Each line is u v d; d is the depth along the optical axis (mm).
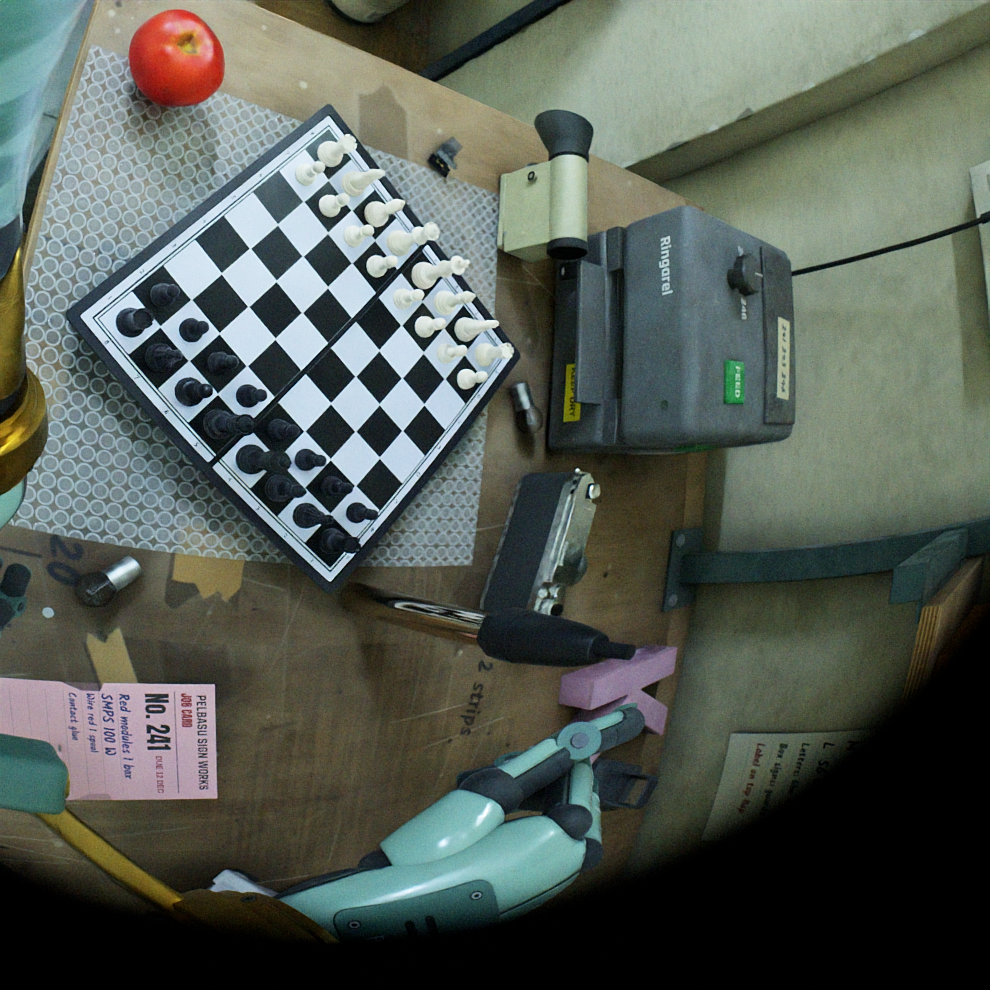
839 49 663
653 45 922
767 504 626
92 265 455
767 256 591
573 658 284
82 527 389
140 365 422
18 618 344
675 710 572
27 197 909
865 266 633
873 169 658
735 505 660
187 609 399
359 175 530
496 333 569
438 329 542
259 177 508
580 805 124
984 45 551
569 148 610
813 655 475
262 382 458
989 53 544
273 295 484
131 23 526
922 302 555
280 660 413
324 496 450
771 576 533
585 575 567
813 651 478
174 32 473
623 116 934
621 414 532
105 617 371
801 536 569
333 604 449
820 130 738
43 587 361
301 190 522
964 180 547
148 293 440
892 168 636
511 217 631
